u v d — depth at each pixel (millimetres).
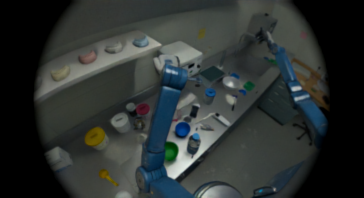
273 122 2067
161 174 517
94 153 778
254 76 1708
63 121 706
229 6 1085
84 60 458
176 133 906
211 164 1614
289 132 1948
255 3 1333
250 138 1868
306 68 1768
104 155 777
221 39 1335
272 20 1361
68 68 427
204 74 1187
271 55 1736
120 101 939
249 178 1507
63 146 780
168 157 793
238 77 1324
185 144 858
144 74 938
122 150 808
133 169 705
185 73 421
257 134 1914
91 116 837
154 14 708
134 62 821
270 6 1641
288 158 1667
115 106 911
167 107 440
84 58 455
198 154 819
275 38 1951
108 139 838
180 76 412
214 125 963
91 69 448
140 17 667
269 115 2136
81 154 764
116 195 625
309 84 1533
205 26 1052
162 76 410
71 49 534
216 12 1029
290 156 1686
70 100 671
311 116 567
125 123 826
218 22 1128
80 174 686
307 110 611
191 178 1498
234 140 1840
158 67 527
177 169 755
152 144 478
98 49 543
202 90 1197
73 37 511
